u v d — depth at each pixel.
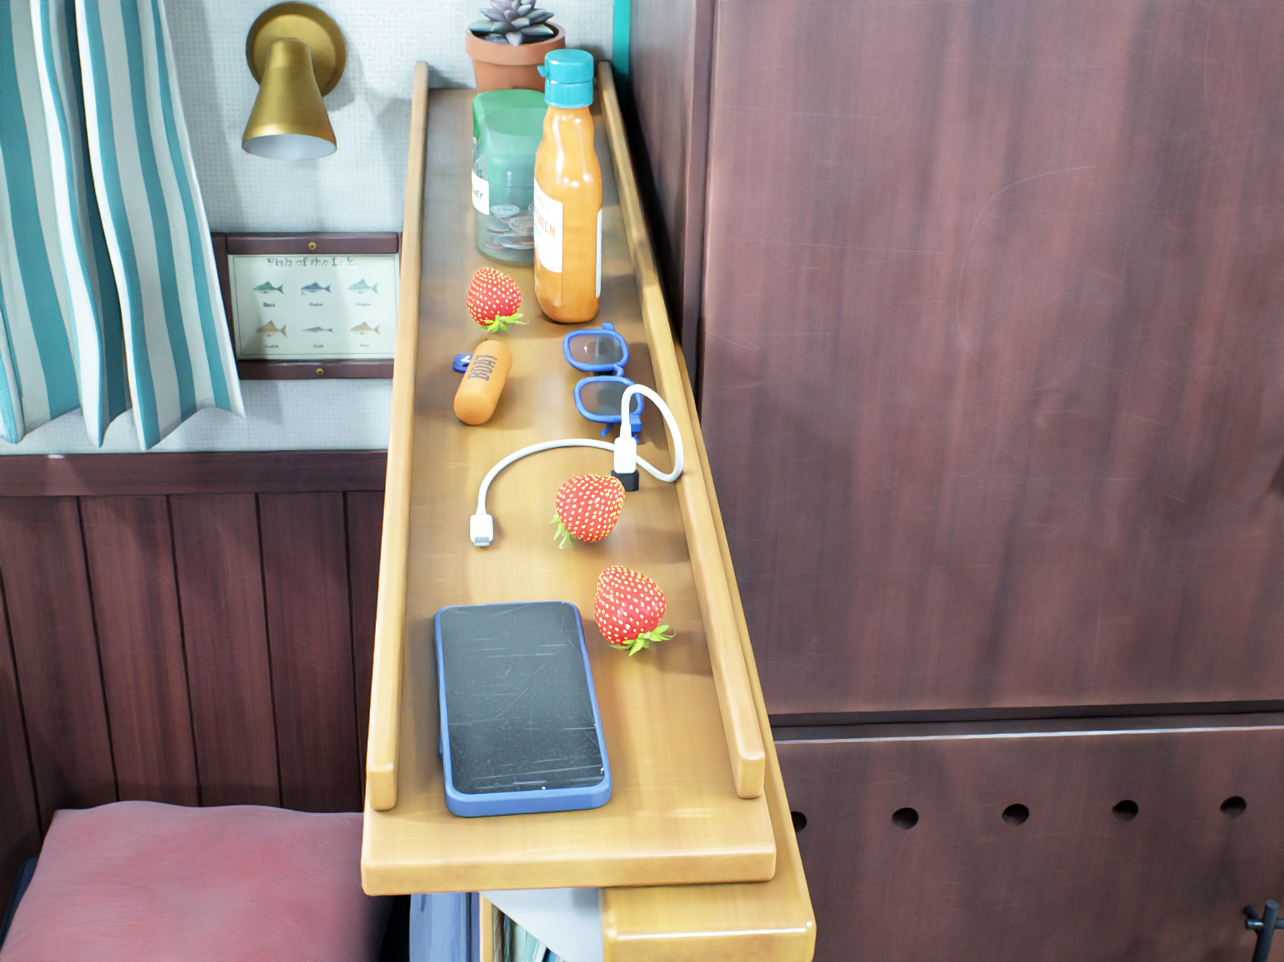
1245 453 1.312
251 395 1.762
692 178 1.198
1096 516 1.326
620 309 1.246
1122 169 1.200
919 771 1.422
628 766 0.828
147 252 1.576
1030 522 1.323
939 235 1.211
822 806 1.430
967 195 1.199
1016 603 1.355
